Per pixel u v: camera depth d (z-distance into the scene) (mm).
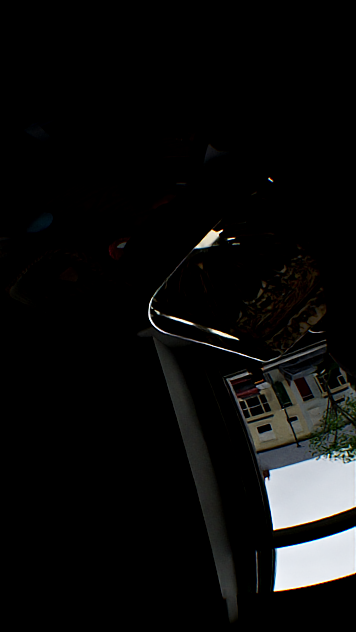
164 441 389
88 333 664
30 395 465
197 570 207
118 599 178
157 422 413
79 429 527
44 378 725
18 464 338
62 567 270
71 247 352
